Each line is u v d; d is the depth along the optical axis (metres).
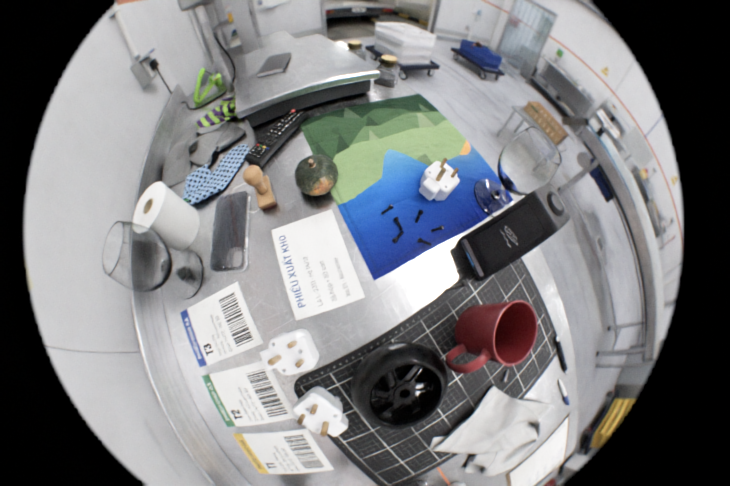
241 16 0.440
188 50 0.641
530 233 0.201
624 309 0.795
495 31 2.640
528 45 3.006
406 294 0.279
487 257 0.259
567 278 1.078
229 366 0.230
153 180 0.322
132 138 0.294
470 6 2.026
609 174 0.589
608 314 0.853
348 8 2.588
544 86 2.300
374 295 0.279
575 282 1.056
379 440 0.188
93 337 0.087
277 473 0.147
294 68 0.399
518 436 0.137
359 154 0.371
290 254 0.299
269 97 0.346
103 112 0.154
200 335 0.243
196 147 0.375
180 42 0.516
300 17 1.933
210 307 0.262
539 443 0.121
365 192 0.340
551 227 0.174
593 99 1.386
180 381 0.194
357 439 0.189
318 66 0.398
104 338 0.112
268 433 0.186
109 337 0.124
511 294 0.270
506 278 0.281
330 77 0.370
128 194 0.281
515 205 0.217
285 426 0.197
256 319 0.262
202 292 0.272
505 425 0.154
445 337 0.251
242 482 0.112
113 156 0.222
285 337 0.223
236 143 0.393
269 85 0.367
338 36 2.727
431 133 0.401
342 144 0.381
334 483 0.145
